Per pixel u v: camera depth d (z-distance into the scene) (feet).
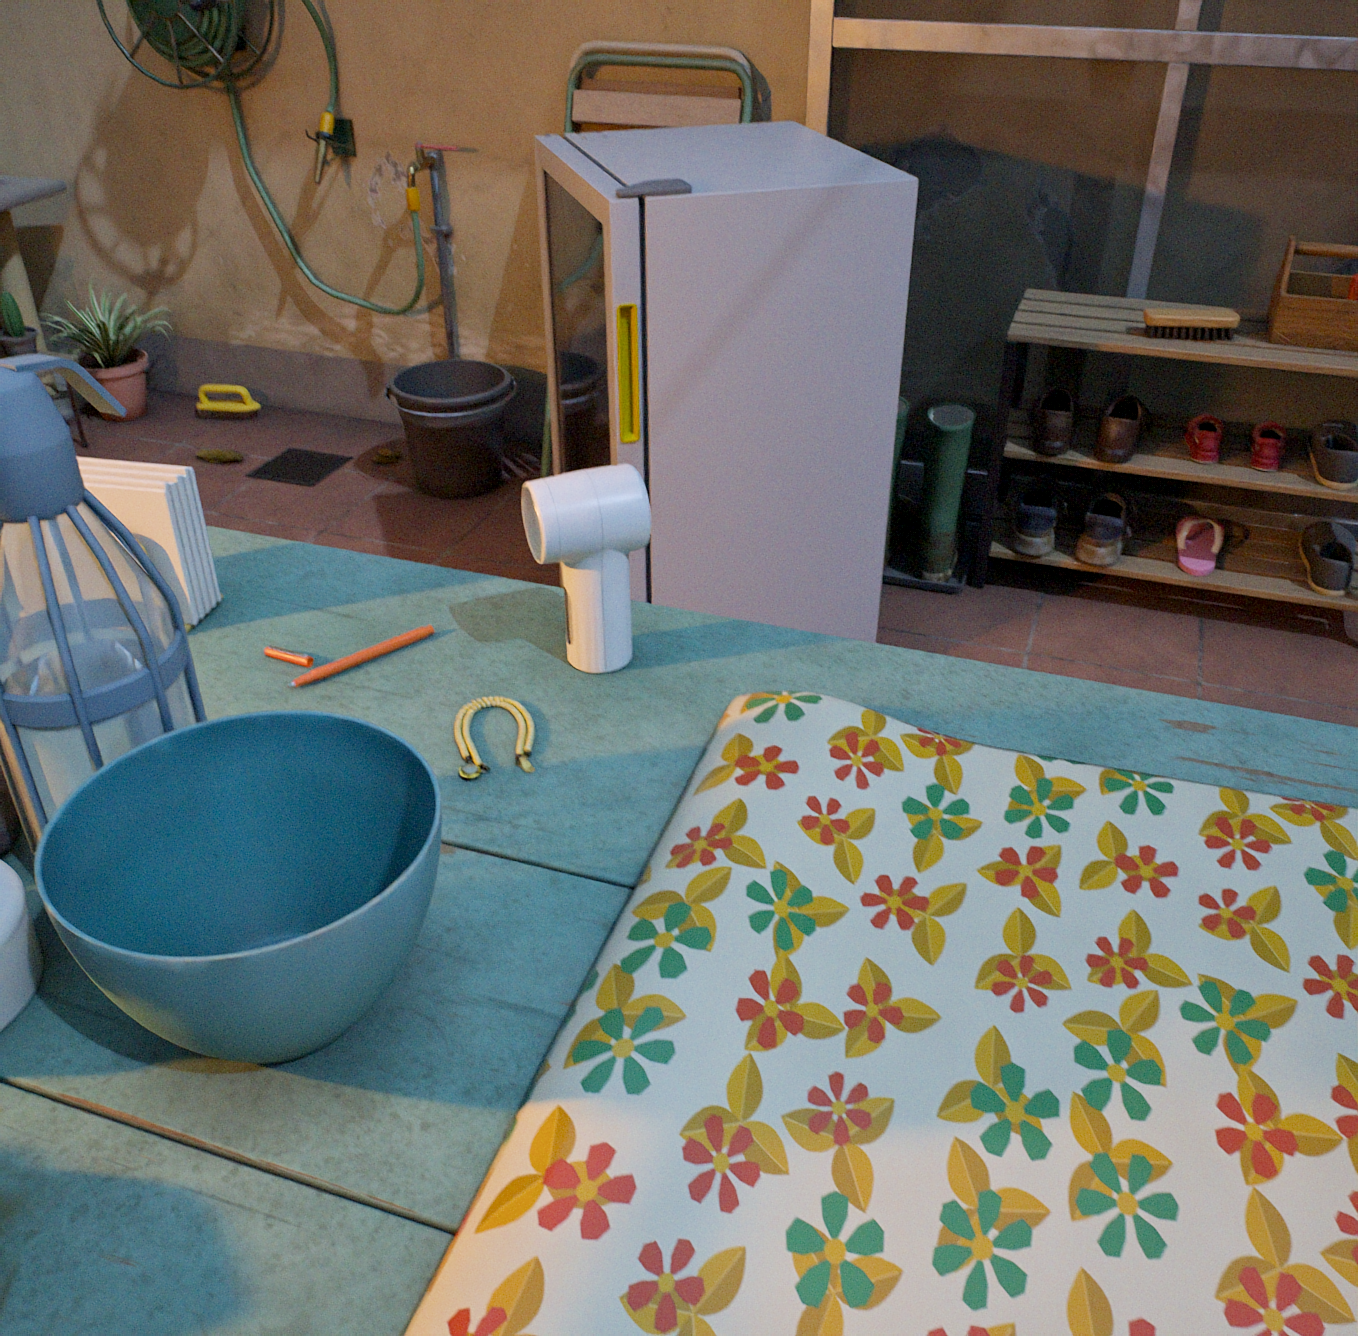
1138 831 2.571
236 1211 1.867
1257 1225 1.835
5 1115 2.008
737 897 2.308
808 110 8.287
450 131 9.399
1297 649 7.818
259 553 3.620
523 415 10.419
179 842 2.234
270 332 10.829
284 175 10.034
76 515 2.055
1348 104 7.341
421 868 1.933
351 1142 1.967
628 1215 1.786
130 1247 1.819
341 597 3.407
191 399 11.346
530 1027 2.159
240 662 3.131
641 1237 1.766
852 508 6.789
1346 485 7.395
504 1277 1.698
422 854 1.932
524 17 8.807
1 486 1.985
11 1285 1.771
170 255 10.770
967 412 8.179
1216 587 7.915
